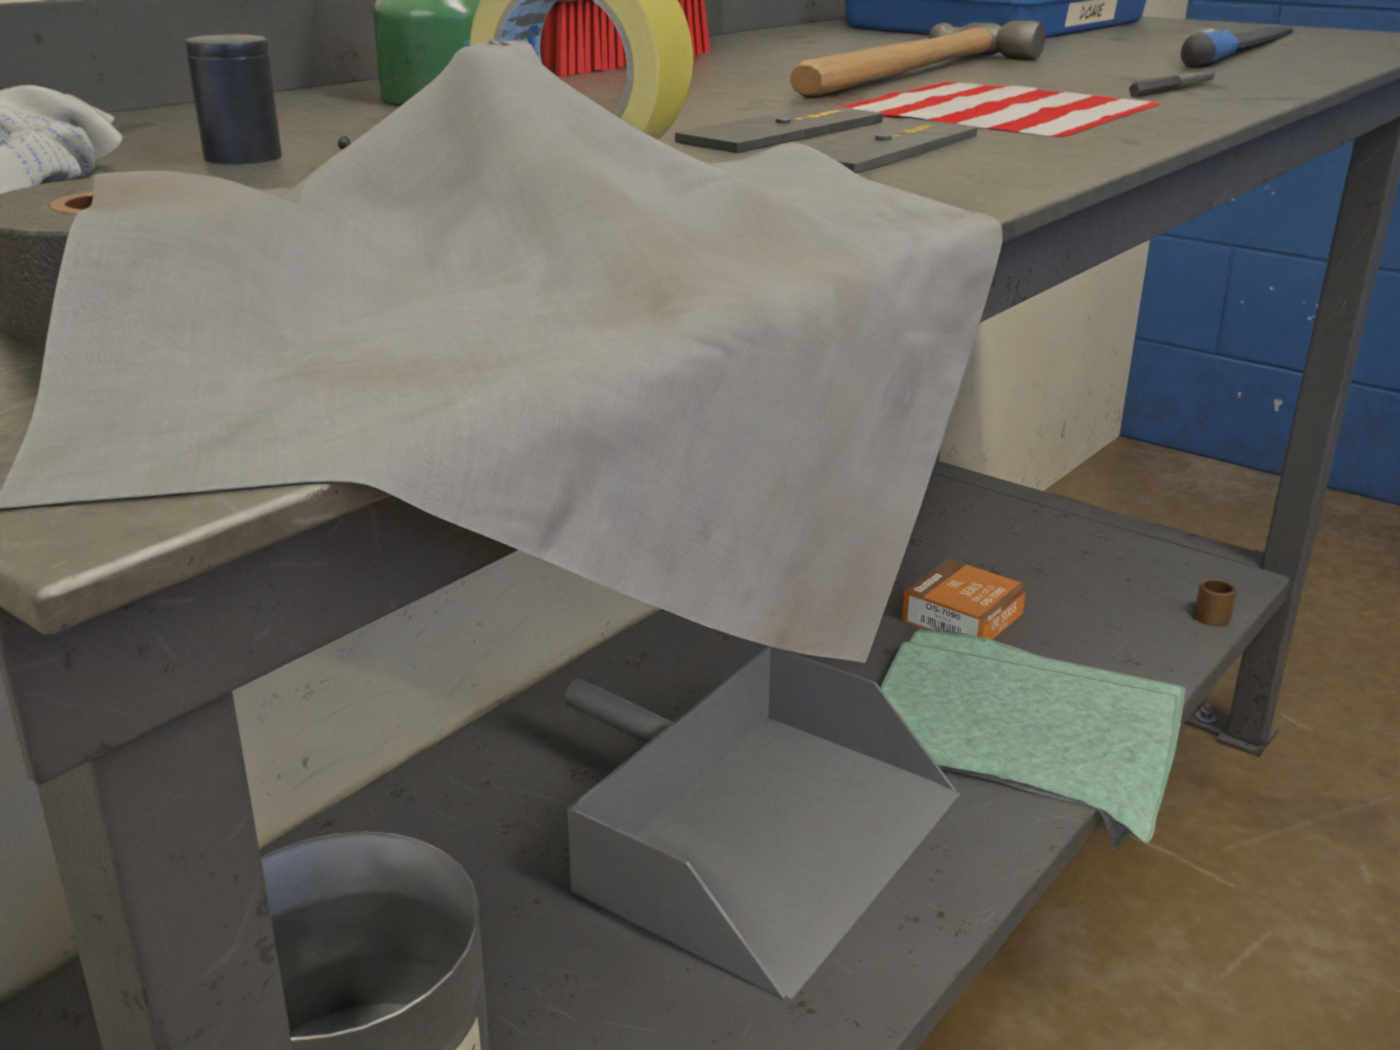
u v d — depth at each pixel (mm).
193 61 717
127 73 885
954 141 814
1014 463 2287
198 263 445
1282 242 2359
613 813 1121
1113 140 828
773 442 516
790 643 572
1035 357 2232
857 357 548
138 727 361
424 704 1289
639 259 506
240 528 338
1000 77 1081
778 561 545
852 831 1169
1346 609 2048
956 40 1138
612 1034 967
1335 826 1580
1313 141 1102
